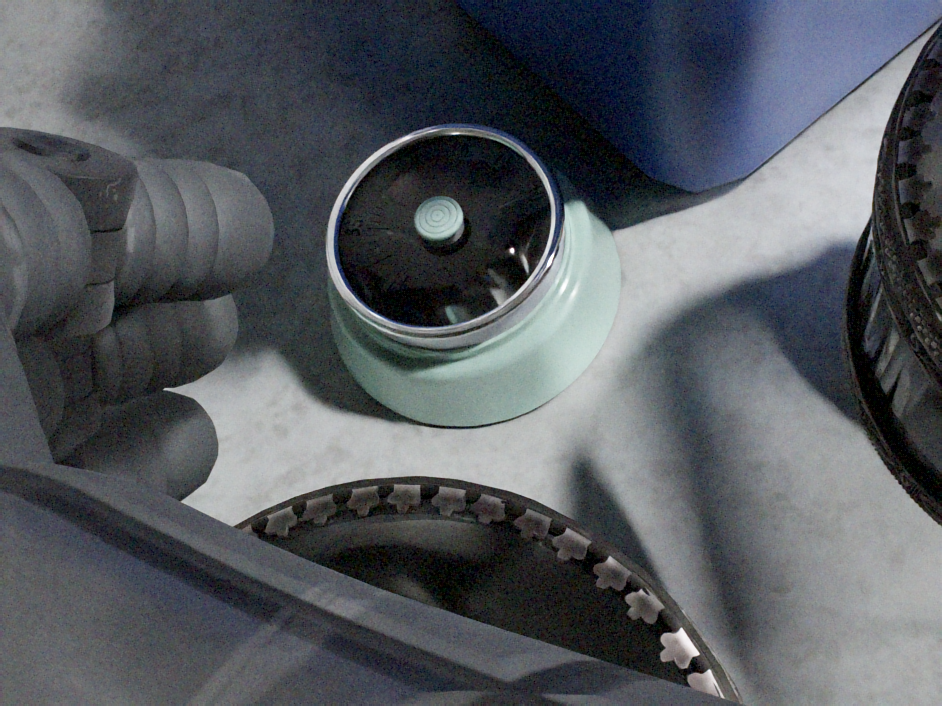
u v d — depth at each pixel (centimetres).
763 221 23.9
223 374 25.4
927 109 14.7
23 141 7.6
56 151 7.6
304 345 25.2
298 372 25.0
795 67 21.1
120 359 10.2
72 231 7.2
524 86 26.8
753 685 20.2
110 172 7.7
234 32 29.7
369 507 14.2
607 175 25.3
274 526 14.4
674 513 21.8
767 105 21.6
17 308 6.7
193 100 29.0
